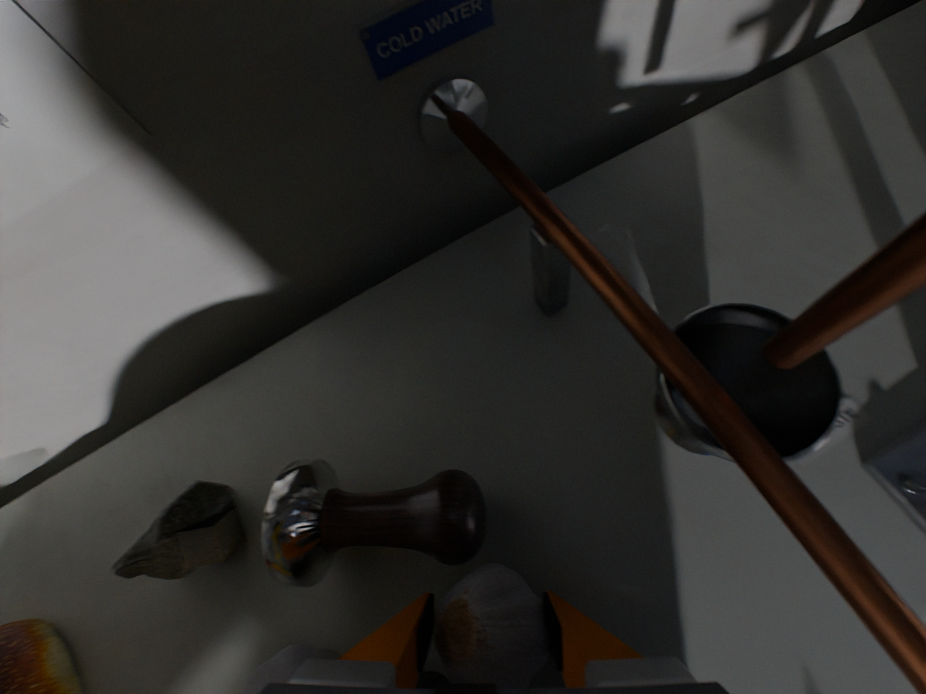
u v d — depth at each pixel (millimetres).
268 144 173
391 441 211
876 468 154
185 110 146
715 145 251
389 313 246
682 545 163
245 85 150
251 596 190
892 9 299
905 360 173
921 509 144
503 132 230
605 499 178
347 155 196
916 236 65
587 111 246
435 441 206
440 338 231
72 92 124
